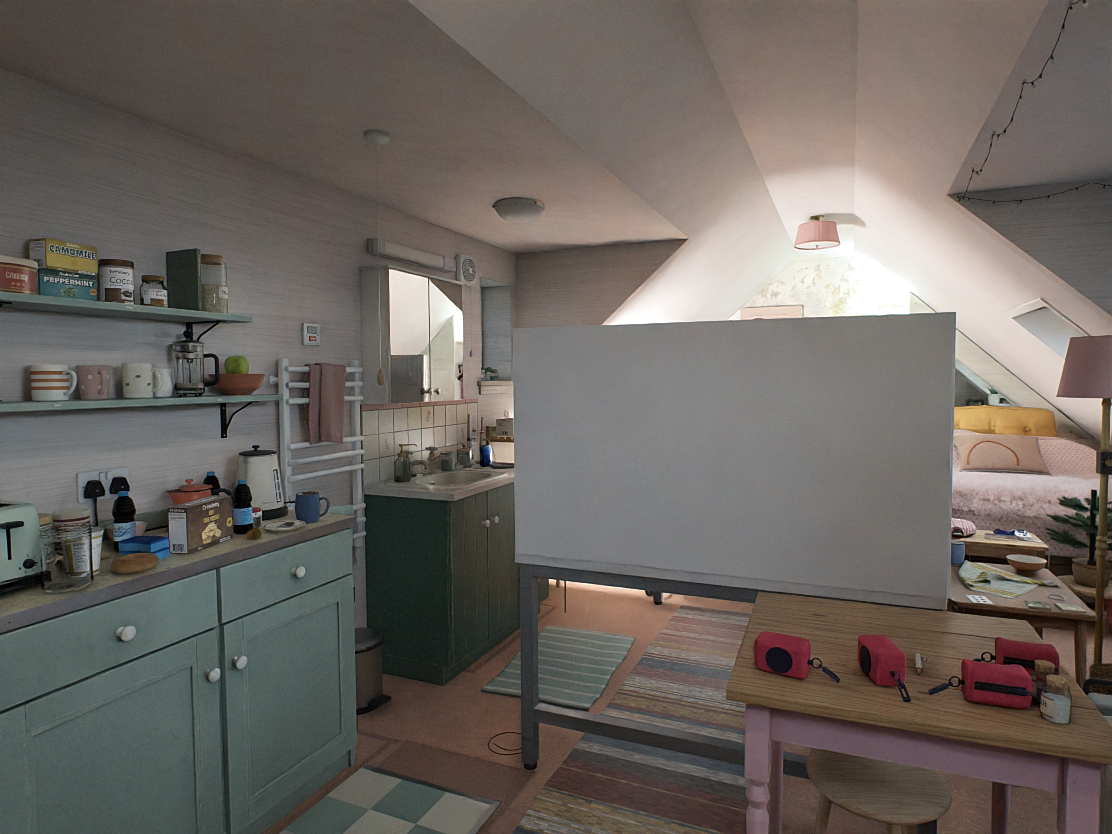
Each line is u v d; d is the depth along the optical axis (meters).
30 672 1.410
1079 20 1.563
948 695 1.273
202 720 1.791
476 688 2.961
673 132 2.785
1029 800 2.153
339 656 2.277
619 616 3.842
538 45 1.847
